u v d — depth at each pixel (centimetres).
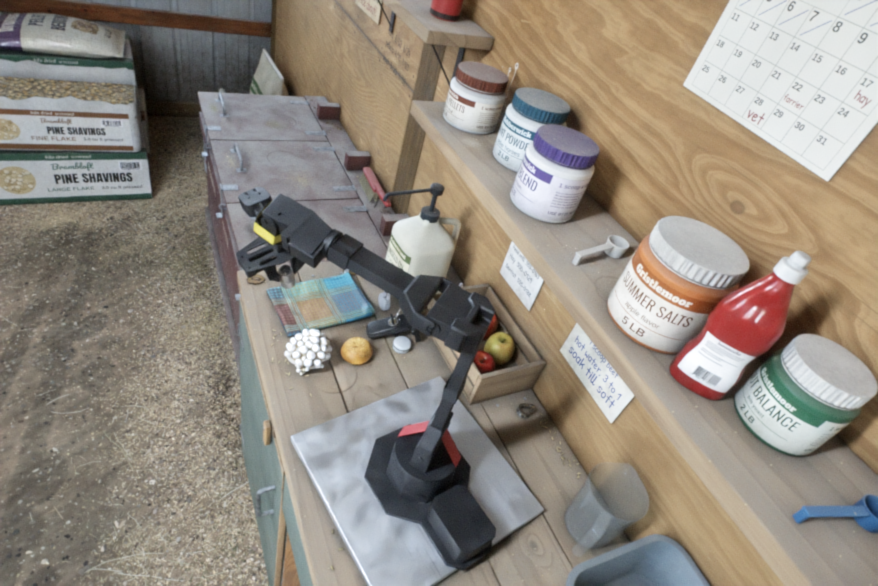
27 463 176.6
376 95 202.3
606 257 91.2
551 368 125.6
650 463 101.5
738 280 68.1
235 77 367.4
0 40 257.1
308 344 116.2
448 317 76.4
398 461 98.0
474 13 137.5
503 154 106.6
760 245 78.0
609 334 75.8
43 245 250.1
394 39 182.7
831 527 59.4
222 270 242.7
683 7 84.7
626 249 90.6
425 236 135.1
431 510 96.4
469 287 140.7
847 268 68.2
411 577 91.1
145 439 192.3
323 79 260.1
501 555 99.4
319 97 257.9
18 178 257.7
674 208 90.5
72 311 226.3
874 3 62.1
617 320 76.7
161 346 224.0
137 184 284.9
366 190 203.2
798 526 58.5
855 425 69.3
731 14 77.4
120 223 273.9
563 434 124.3
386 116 196.1
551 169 88.6
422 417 116.5
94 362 210.7
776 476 63.2
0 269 233.7
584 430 117.5
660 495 100.1
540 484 112.8
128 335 224.0
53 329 217.5
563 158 87.5
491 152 111.5
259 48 361.0
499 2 127.5
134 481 180.5
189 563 166.1
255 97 242.1
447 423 94.0
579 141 91.4
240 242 165.7
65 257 247.8
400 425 113.7
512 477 110.5
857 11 63.7
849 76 65.2
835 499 62.6
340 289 141.2
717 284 67.4
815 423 61.6
